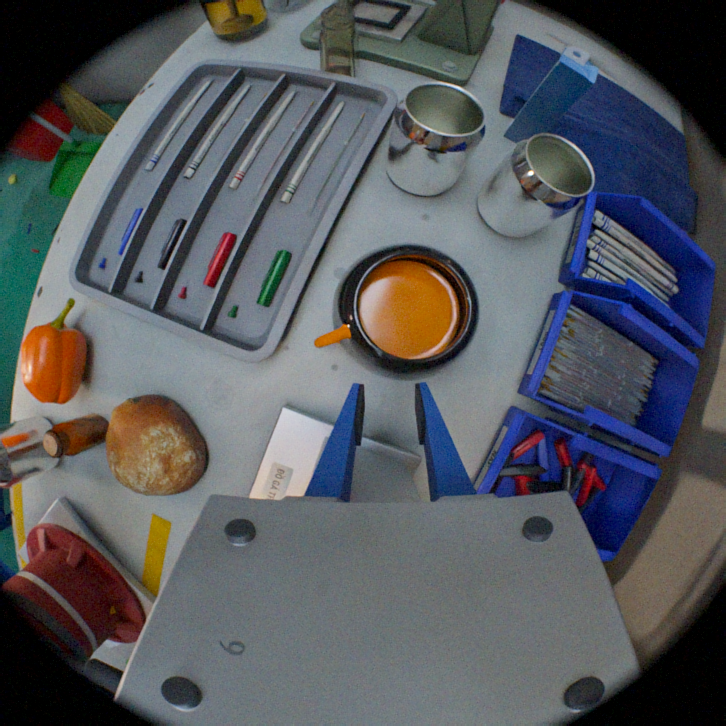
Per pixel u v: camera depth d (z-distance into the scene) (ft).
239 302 1.058
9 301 3.514
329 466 0.374
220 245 1.014
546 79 0.651
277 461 1.057
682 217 1.010
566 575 0.167
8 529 3.797
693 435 0.919
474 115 0.755
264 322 1.064
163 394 1.090
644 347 1.063
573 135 0.986
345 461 0.382
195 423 1.098
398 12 0.872
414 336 1.049
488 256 1.070
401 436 1.109
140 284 1.048
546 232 1.064
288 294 0.975
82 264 0.982
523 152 0.704
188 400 1.092
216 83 0.987
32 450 0.909
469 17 0.730
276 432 1.050
